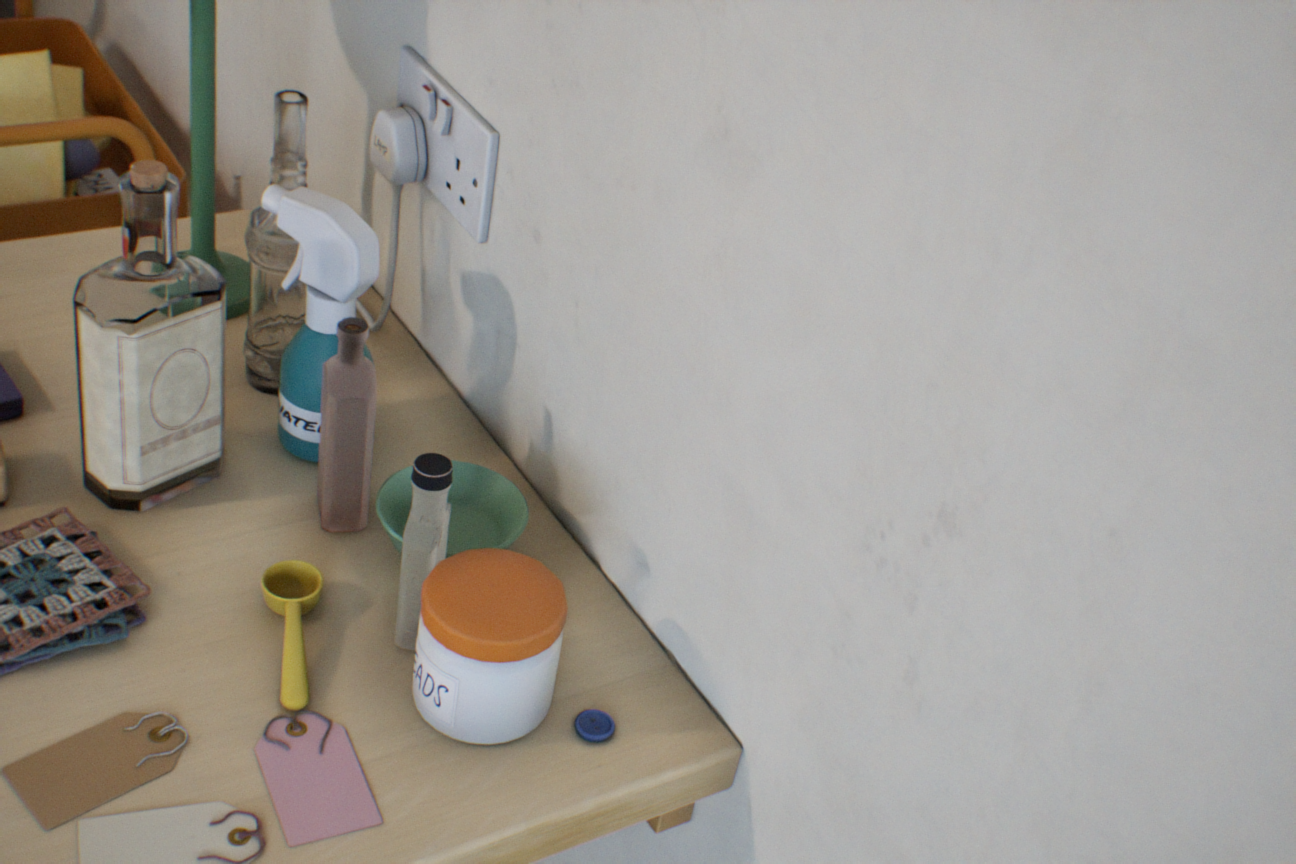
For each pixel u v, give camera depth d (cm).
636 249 96.9
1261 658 63.2
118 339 97.4
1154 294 64.1
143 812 86.0
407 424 117.8
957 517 76.9
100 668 93.9
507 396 115.9
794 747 92.9
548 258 106.5
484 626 89.8
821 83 79.1
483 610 90.9
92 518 104.2
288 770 89.9
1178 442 64.6
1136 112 63.1
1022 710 75.6
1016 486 73.0
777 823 96.1
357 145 130.3
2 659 91.2
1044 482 71.4
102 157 169.9
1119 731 70.5
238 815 86.8
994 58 69.0
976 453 74.8
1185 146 61.4
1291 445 60.0
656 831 103.2
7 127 140.2
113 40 185.4
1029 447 71.8
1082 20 64.5
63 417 112.1
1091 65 64.5
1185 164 61.6
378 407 119.0
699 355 93.3
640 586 104.7
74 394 114.4
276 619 99.5
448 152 114.1
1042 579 72.8
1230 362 61.6
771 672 93.4
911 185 75.0
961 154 71.8
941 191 73.4
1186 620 66.0
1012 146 69.1
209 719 92.1
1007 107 68.9
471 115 110.2
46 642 93.1
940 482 77.4
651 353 97.8
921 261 75.4
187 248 132.5
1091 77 64.7
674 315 94.7
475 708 91.7
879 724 85.5
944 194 73.2
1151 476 66.1
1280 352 59.6
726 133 86.7
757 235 86.1
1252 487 61.9
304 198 104.7
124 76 184.5
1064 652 72.5
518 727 93.6
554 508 113.1
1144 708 69.0
